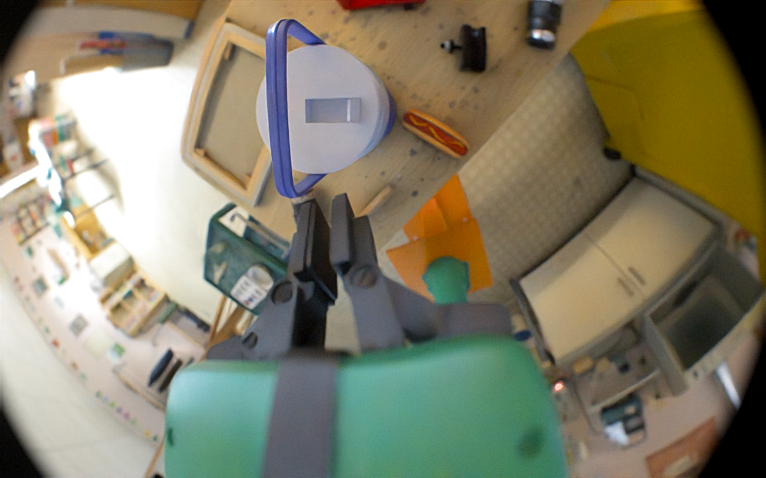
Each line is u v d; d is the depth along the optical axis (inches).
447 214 50.36
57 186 33.86
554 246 49.82
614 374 27.64
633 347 26.60
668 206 19.70
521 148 38.88
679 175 12.22
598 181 37.15
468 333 2.11
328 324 85.08
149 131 47.97
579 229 45.30
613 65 14.48
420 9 10.40
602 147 32.57
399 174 18.08
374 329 2.12
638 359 23.58
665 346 13.19
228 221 63.37
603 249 33.91
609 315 26.12
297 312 2.53
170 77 37.79
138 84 38.10
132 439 38.40
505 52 10.96
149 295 107.07
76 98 37.30
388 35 11.97
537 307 44.02
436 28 11.09
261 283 29.96
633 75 12.12
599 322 27.49
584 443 22.52
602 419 20.81
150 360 83.19
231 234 25.71
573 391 35.21
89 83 34.25
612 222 33.81
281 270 27.42
